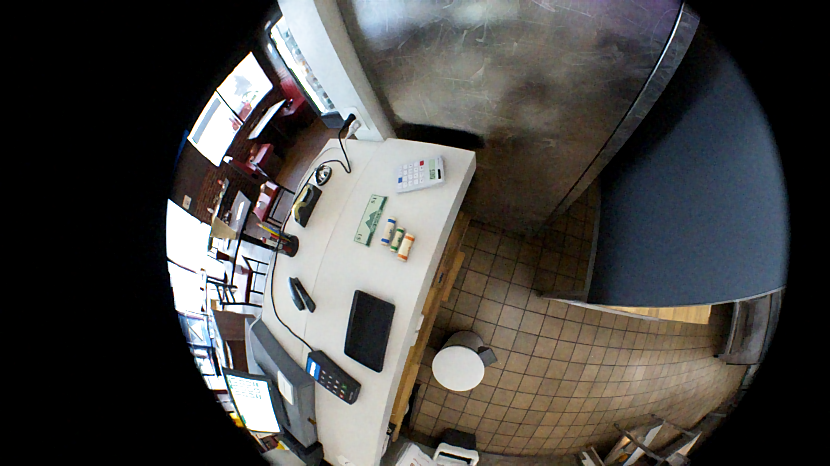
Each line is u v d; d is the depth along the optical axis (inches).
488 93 15.03
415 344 34.82
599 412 37.09
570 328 47.64
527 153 21.54
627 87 8.87
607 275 21.16
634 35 4.52
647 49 4.87
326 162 22.77
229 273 23.52
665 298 10.24
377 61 12.49
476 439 36.91
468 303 50.81
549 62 10.12
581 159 18.93
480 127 19.84
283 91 60.35
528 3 5.71
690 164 9.05
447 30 9.15
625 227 19.76
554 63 10.04
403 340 16.16
